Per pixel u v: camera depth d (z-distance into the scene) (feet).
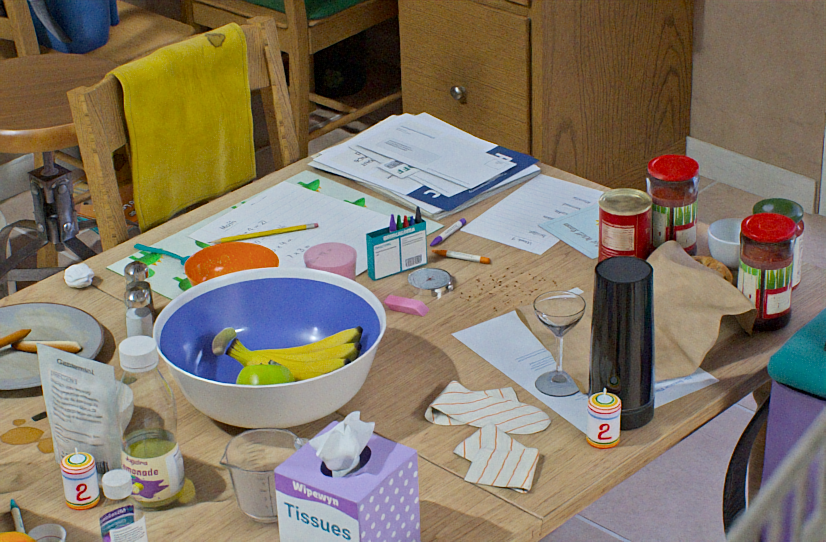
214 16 15.030
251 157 10.303
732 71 14.825
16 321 8.869
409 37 14.473
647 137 14.946
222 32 10.004
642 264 7.821
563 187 9.892
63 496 7.760
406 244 9.152
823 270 9.079
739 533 1.709
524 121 13.957
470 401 8.209
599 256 9.060
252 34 10.133
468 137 10.336
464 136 10.349
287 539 7.262
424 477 7.782
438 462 7.867
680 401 8.182
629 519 11.594
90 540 7.506
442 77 14.385
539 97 13.863
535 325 8.703
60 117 11.553
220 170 10.158
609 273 7.768
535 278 9.112
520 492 7.672
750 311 8.514
